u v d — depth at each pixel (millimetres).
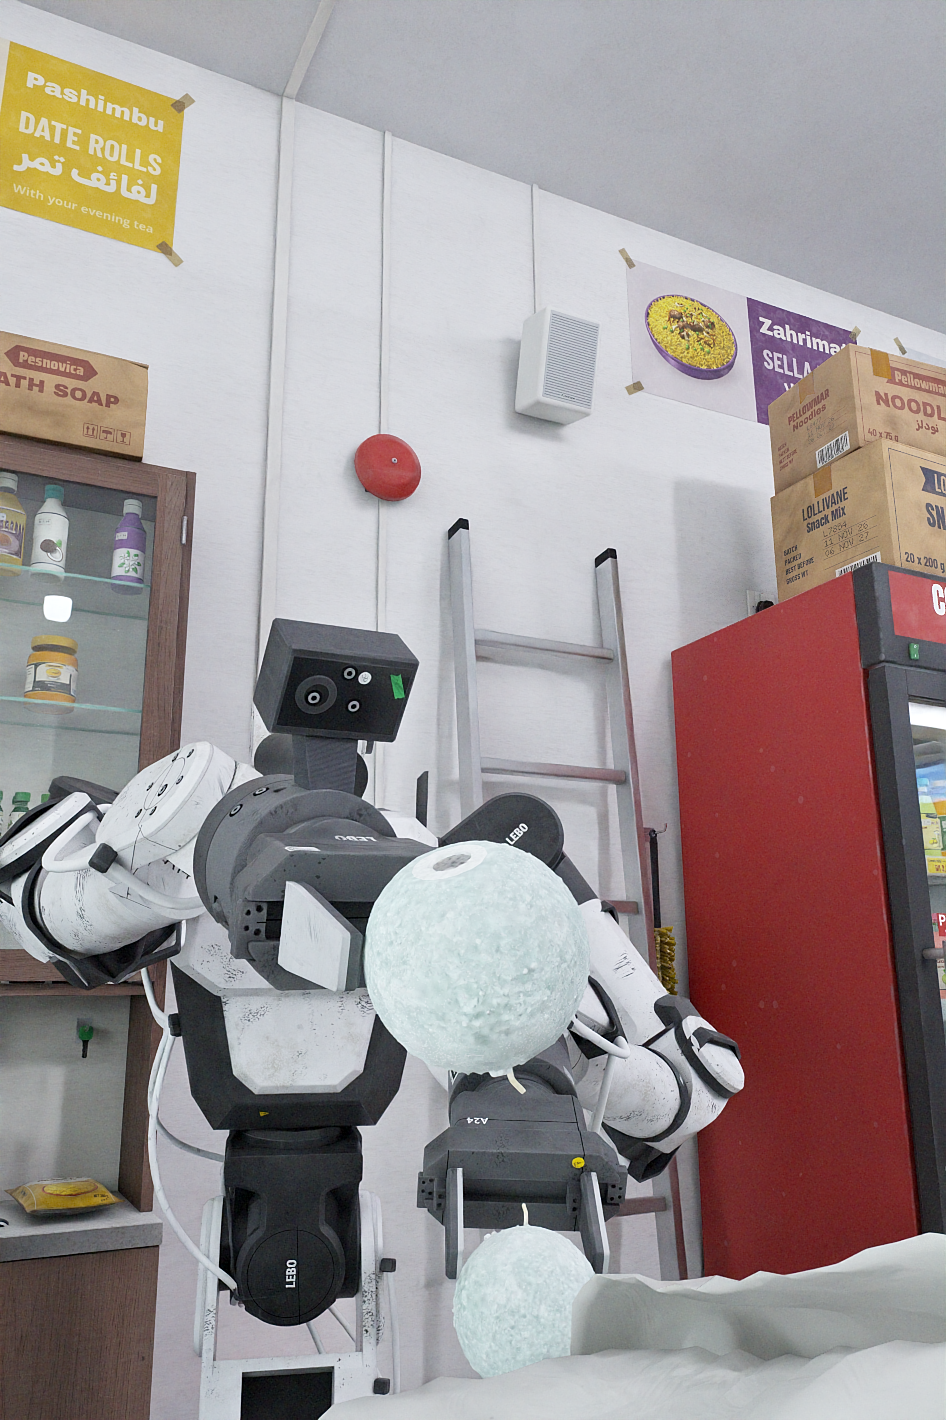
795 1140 2031
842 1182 1920
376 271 2448
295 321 2325
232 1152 1032
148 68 2302
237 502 2172
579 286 2714
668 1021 1027
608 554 2487
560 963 357
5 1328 1438
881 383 2274
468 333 2526
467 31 2278
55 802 827
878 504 2151
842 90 2434
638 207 2795
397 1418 266
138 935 718
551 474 2542
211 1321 997
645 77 2396
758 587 2758
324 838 485
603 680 2477
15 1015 1778
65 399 1817
